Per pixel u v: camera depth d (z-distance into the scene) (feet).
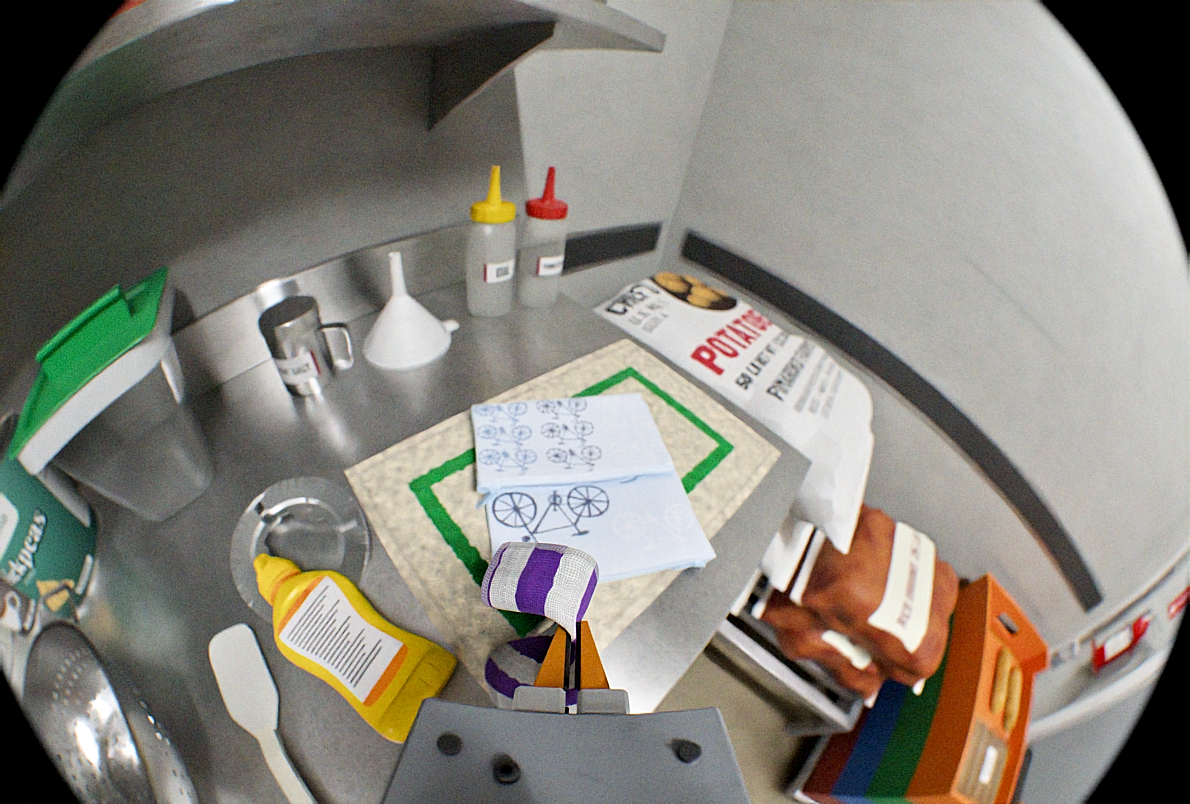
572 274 2.584
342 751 0.490
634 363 1.542
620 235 2.633
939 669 1.737
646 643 0.808
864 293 2.184
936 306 1.791
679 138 2.309
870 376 2.437
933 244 1.603
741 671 3.235
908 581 1.919
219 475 0.849
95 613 0.343
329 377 1.193
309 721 0.511
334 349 1.340
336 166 1.015
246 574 0.655
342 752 0.488
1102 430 0.818
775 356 2.108
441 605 0.781
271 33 0.294
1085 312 0.766
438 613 0.766
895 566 2.002
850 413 1.862
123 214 0.411
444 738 0.210
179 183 0.549
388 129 1.057
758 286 2.786
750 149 2.195
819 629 2.279
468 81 0.901
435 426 1.144
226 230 0.822
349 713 0.559
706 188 2.642
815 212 2.144
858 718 2.214
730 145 2.280
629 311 2.201
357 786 0.442
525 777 0.189
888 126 1.371
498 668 0.620
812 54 1.374
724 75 1.914
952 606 1.776
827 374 2.112
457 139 1.309
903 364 2.164
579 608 0.448
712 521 1.068
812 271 2.409
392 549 0.848
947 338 1.818
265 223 0.940
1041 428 1.350
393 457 1.036
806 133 1.828
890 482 2.634
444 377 1.324
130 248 0.507
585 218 2.281
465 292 1.773
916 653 1.619
